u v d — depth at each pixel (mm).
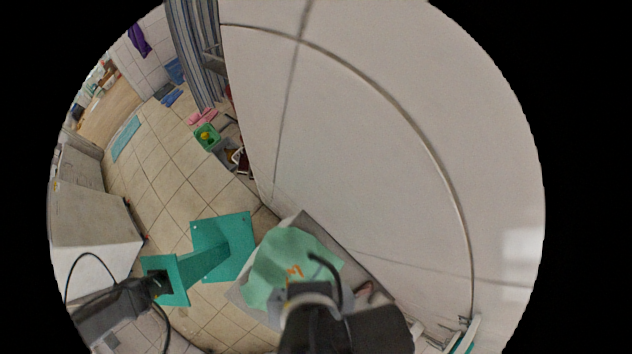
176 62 722
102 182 592
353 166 117
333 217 251
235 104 160
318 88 74
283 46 54
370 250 238
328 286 158
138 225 798
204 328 831
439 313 173
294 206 403
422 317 301
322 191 202
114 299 88
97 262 262
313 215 336
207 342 811
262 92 110
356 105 68
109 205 484
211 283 900
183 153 935
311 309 125
